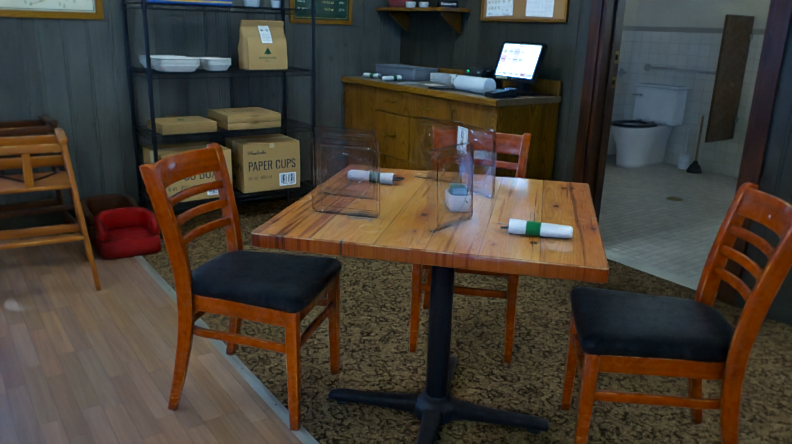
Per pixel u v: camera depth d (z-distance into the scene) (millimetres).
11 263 3492
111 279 3321
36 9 3682
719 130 5945
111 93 4030
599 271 1523
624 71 6747
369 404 2262
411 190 2178
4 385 2348
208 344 2691
